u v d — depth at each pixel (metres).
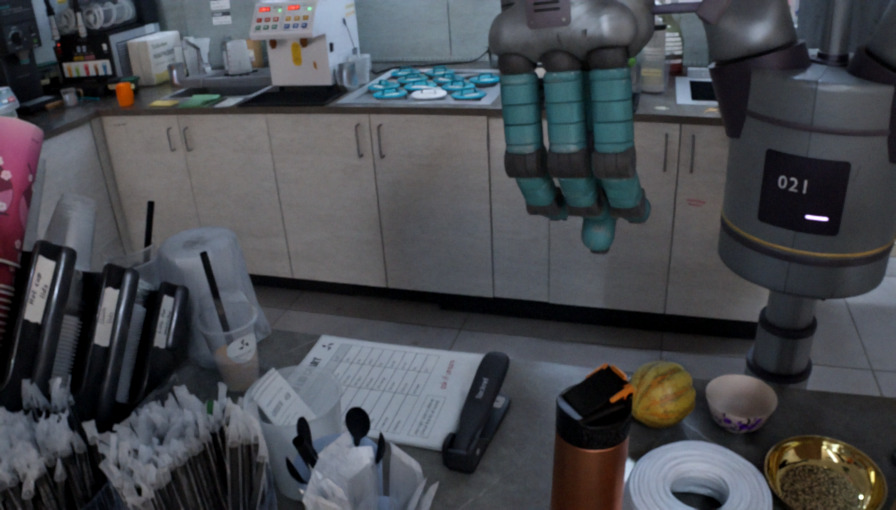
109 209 3.200
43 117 3.029
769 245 1.236
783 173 1.166
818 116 1.089
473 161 2.634
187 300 0.990
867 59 1.071
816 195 1.143
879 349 2.516
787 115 1.124
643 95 2.571
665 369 0.898
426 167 2.703
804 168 1.136
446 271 2.894
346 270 3.045
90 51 3.356
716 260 2.520
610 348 2.678
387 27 3.381
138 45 3.347
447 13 3.262
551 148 0.535
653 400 0.885
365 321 2.976
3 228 0.708
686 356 2.591
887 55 1.045
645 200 0.572
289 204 2.975
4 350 0.740
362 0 3.352
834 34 1.167
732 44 1.183
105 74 3.394
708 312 2.625
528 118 0.535
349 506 0.615
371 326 2.937
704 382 1.009
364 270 3.016
